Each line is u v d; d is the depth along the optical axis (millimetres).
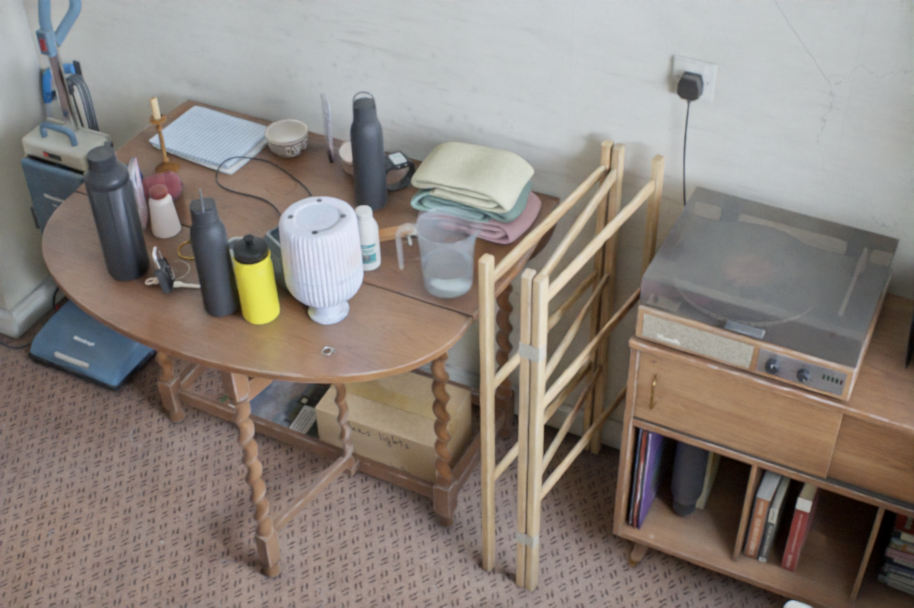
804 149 2385
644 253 2648
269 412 3238
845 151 2345
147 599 2824
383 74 2768
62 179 3056
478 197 2504
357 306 2450
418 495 3040
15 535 2975
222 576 2869
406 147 2871
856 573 2645
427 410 3021
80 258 2593
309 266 2271
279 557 2831
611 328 2618
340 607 2796
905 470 2280
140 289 2510
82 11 3102
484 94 2670
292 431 3057
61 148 3035
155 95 3166
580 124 2600
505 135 2712
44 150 3056
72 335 3402
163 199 2587
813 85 2293
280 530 2969
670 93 2450
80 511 3028
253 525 2982
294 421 3213
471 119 2730
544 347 2329
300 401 3260
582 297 2899
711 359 2335
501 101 2660
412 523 2974
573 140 2634
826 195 2424
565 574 2847
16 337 3515
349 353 2349
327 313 2396
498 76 2624
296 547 2929
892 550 2533
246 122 2942
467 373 3242
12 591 2849
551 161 2697
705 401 2401
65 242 2637
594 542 2915
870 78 2231
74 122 3070
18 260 3452
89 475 3117
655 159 2490
